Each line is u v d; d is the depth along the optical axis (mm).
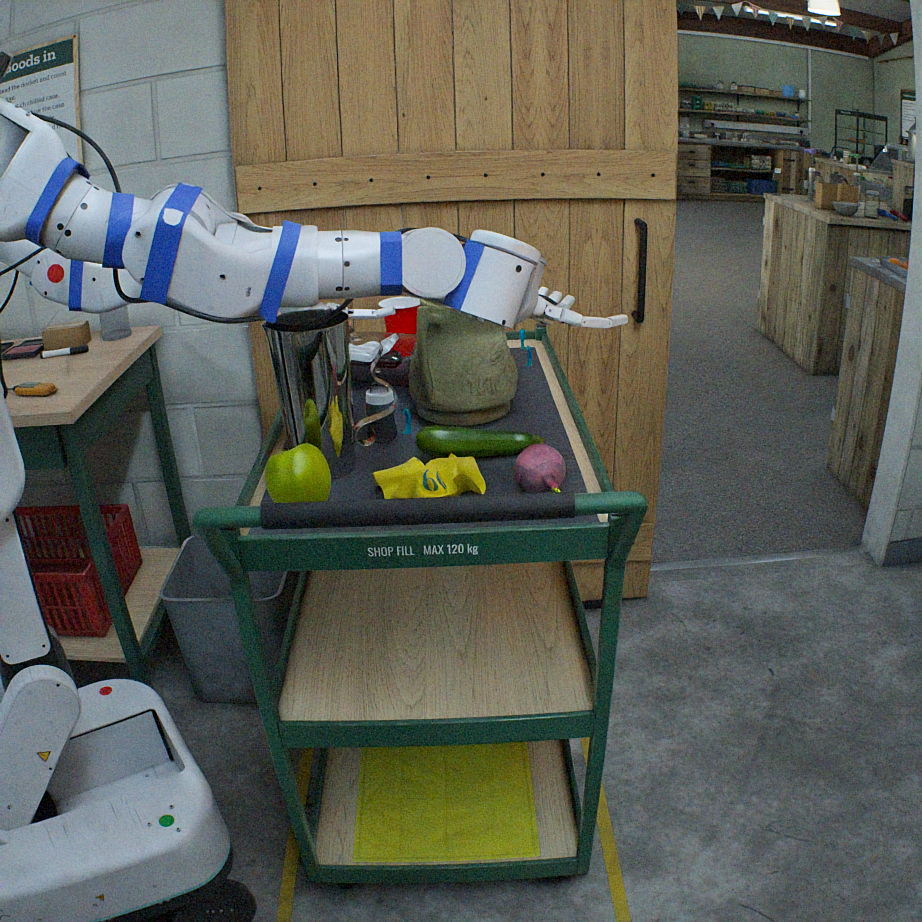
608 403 2098
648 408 2108
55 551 2136
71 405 1480
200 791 1256
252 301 808
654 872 1472
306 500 1065
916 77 1897
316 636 1387
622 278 1957
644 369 2061
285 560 1028
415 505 892
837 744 1751
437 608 1460
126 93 1749
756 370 4229
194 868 1186
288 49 1683
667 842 1545
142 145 1812
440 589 1515
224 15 1684
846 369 2913
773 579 2436
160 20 1673
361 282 835
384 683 1272
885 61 9870
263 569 1033
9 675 1092
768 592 2374
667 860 1499
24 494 2220
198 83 1756
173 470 2127
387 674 1292
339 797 1517
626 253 1928
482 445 1231
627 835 1575
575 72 1734
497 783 1549
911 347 2197
